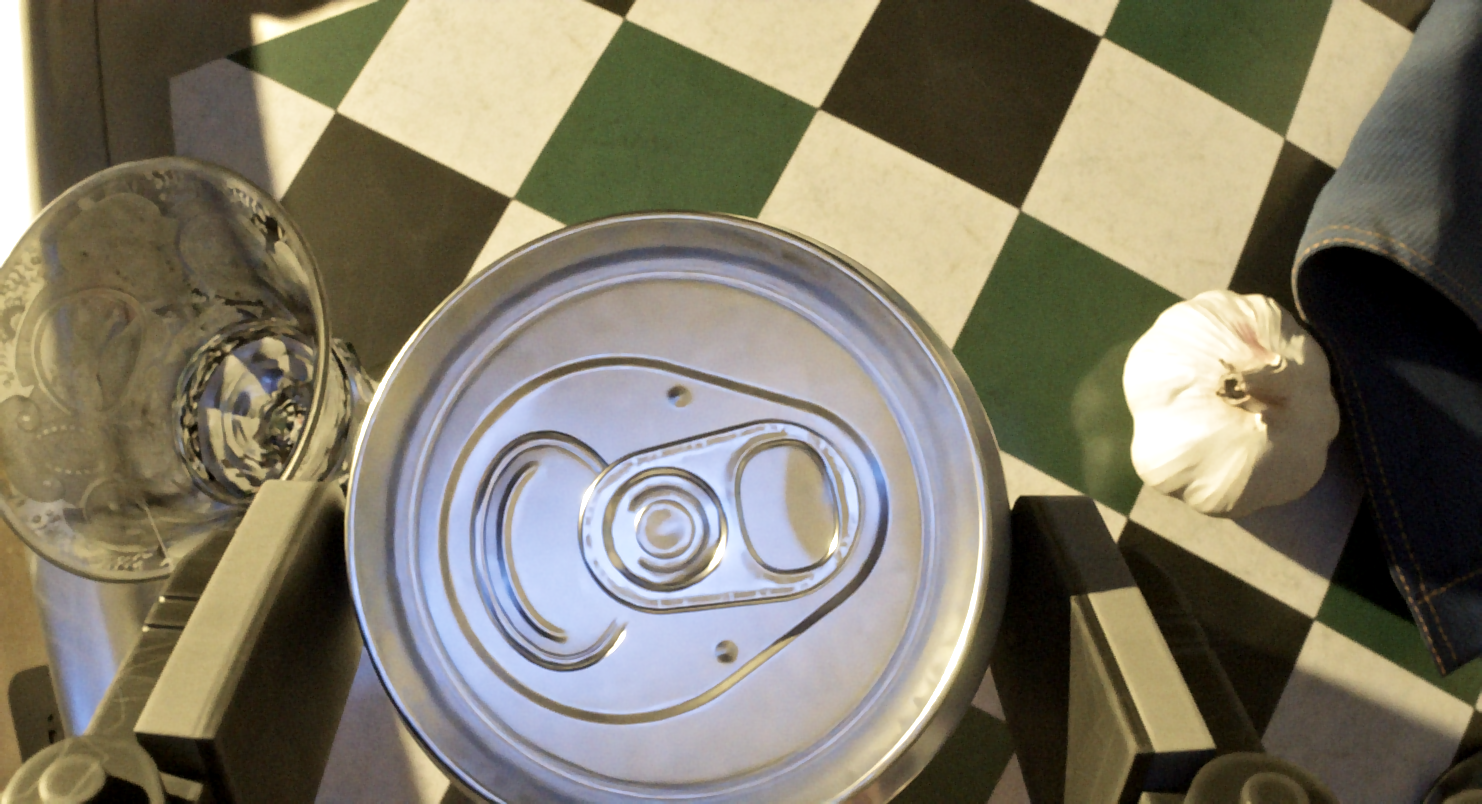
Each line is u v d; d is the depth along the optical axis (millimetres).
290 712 91
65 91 260
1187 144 273
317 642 100
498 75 278
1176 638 94
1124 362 264
